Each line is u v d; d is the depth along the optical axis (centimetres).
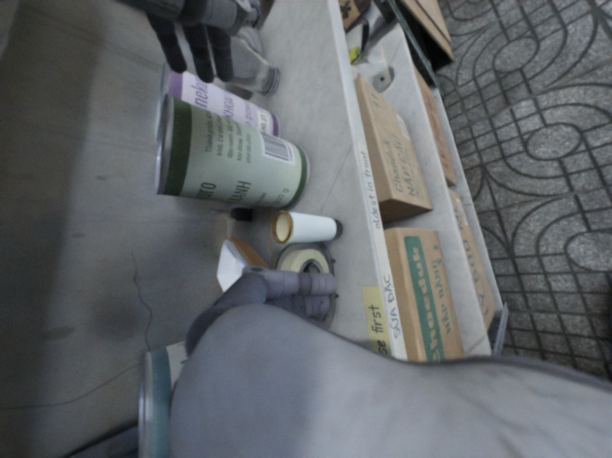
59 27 39.7
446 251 48.2
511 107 77.6
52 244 33.0
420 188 47.4
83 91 40.1
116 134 42.2
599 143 61.7
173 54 16.1
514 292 74.1
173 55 16.2
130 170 42.5
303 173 26.5
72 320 32.6
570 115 66.4
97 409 32.1
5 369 27.4
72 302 33.0
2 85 33.1
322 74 26.6
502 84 80.0
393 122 47.7
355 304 20.6
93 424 31.5
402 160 43.6
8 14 32.5
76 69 40.1
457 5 93.3
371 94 42.9
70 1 41.9
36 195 33.0
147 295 39.7
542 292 68.9
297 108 30.5
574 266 64.1
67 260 33.7
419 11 76.3
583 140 64.1
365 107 40.0
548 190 69.3
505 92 79.2
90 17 43.7
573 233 64.7
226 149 19.6
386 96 62.6
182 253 45.4
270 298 11.4
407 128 56.5
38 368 29.3
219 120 20.0
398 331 18.9
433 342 33.7
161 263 42.4
